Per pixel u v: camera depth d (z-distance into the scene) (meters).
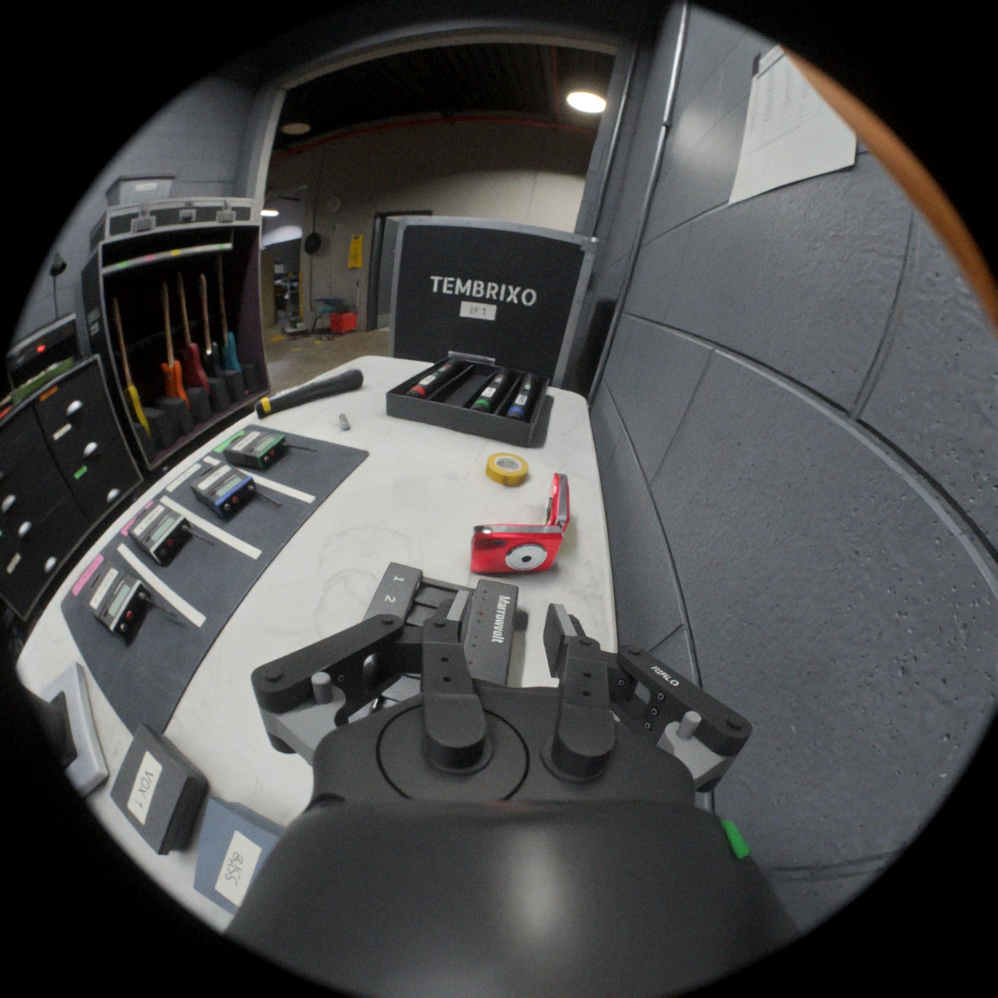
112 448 0.634
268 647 0.198
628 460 0.488
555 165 2.590
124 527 0.201
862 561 0.082
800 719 0.084
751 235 0.171
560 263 0.707
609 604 0.318
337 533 0.320
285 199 4.497
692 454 0.285
